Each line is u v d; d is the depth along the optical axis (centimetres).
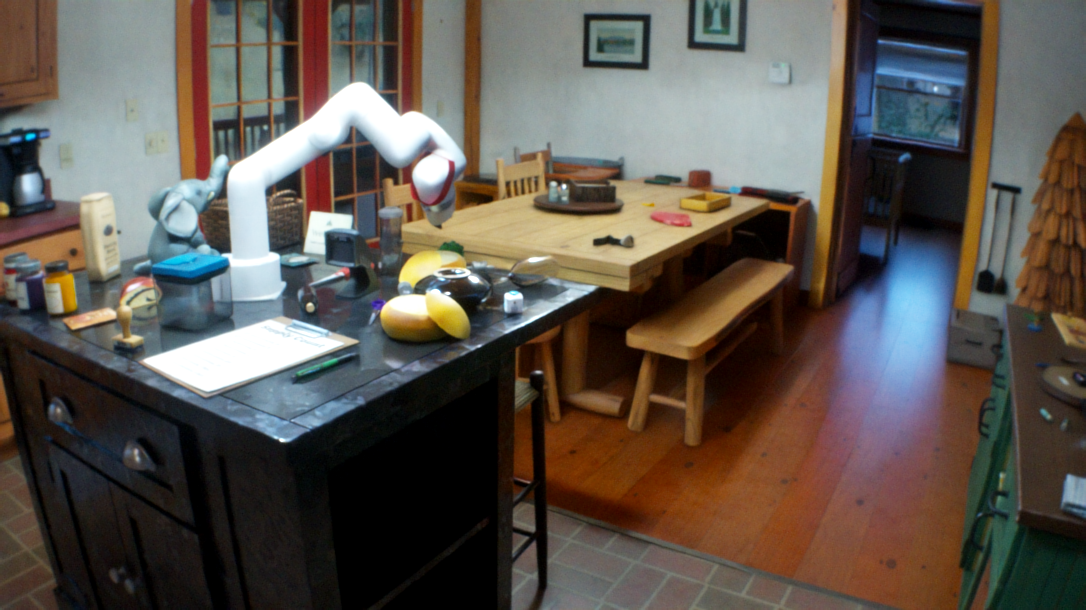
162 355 128.1
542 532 213.8
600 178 449.9
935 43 748.9
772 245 491.5
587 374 375.8
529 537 209.5
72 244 275.3
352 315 151.5
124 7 323.7
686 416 305.4
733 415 334.7
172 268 137.5
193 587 132.8
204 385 116.0
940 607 206.4
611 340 421.8
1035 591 119.7
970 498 233.0
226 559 126.1
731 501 267.6
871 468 289.0
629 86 512.8
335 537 150.3
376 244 526.7
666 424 325.6
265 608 125.4
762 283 366.1
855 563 231.4
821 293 484.1
